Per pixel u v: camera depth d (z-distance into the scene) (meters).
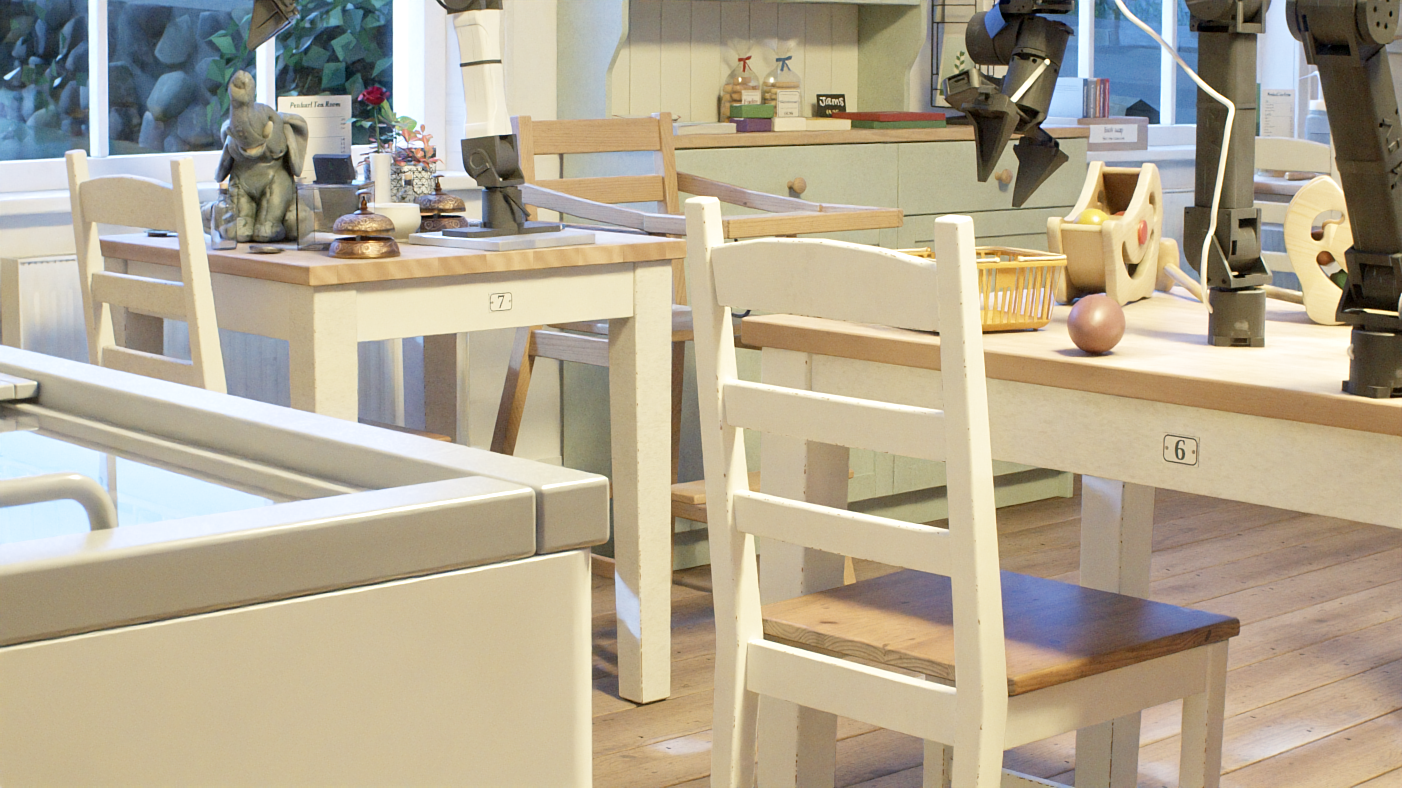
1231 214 2.440
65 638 0.907
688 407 4.752
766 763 2.762
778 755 2.745
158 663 0.936
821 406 2.349
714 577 2.514
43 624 0.899
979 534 2.237
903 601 2.606
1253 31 2.437
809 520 2.400
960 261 2.176
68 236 4.171
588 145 4.321
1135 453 2.332
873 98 5.435
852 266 2.277
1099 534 3.122
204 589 0.947
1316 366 2.319
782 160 4.848
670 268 3.770
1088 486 3.127
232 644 0.959
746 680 2.525
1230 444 2.246
